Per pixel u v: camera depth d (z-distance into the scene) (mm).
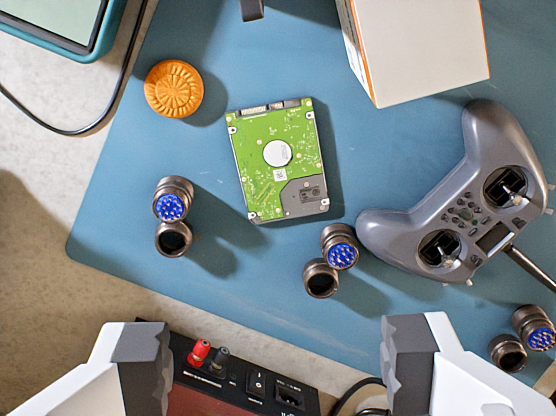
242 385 543
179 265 540
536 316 546
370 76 351
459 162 500
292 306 561
